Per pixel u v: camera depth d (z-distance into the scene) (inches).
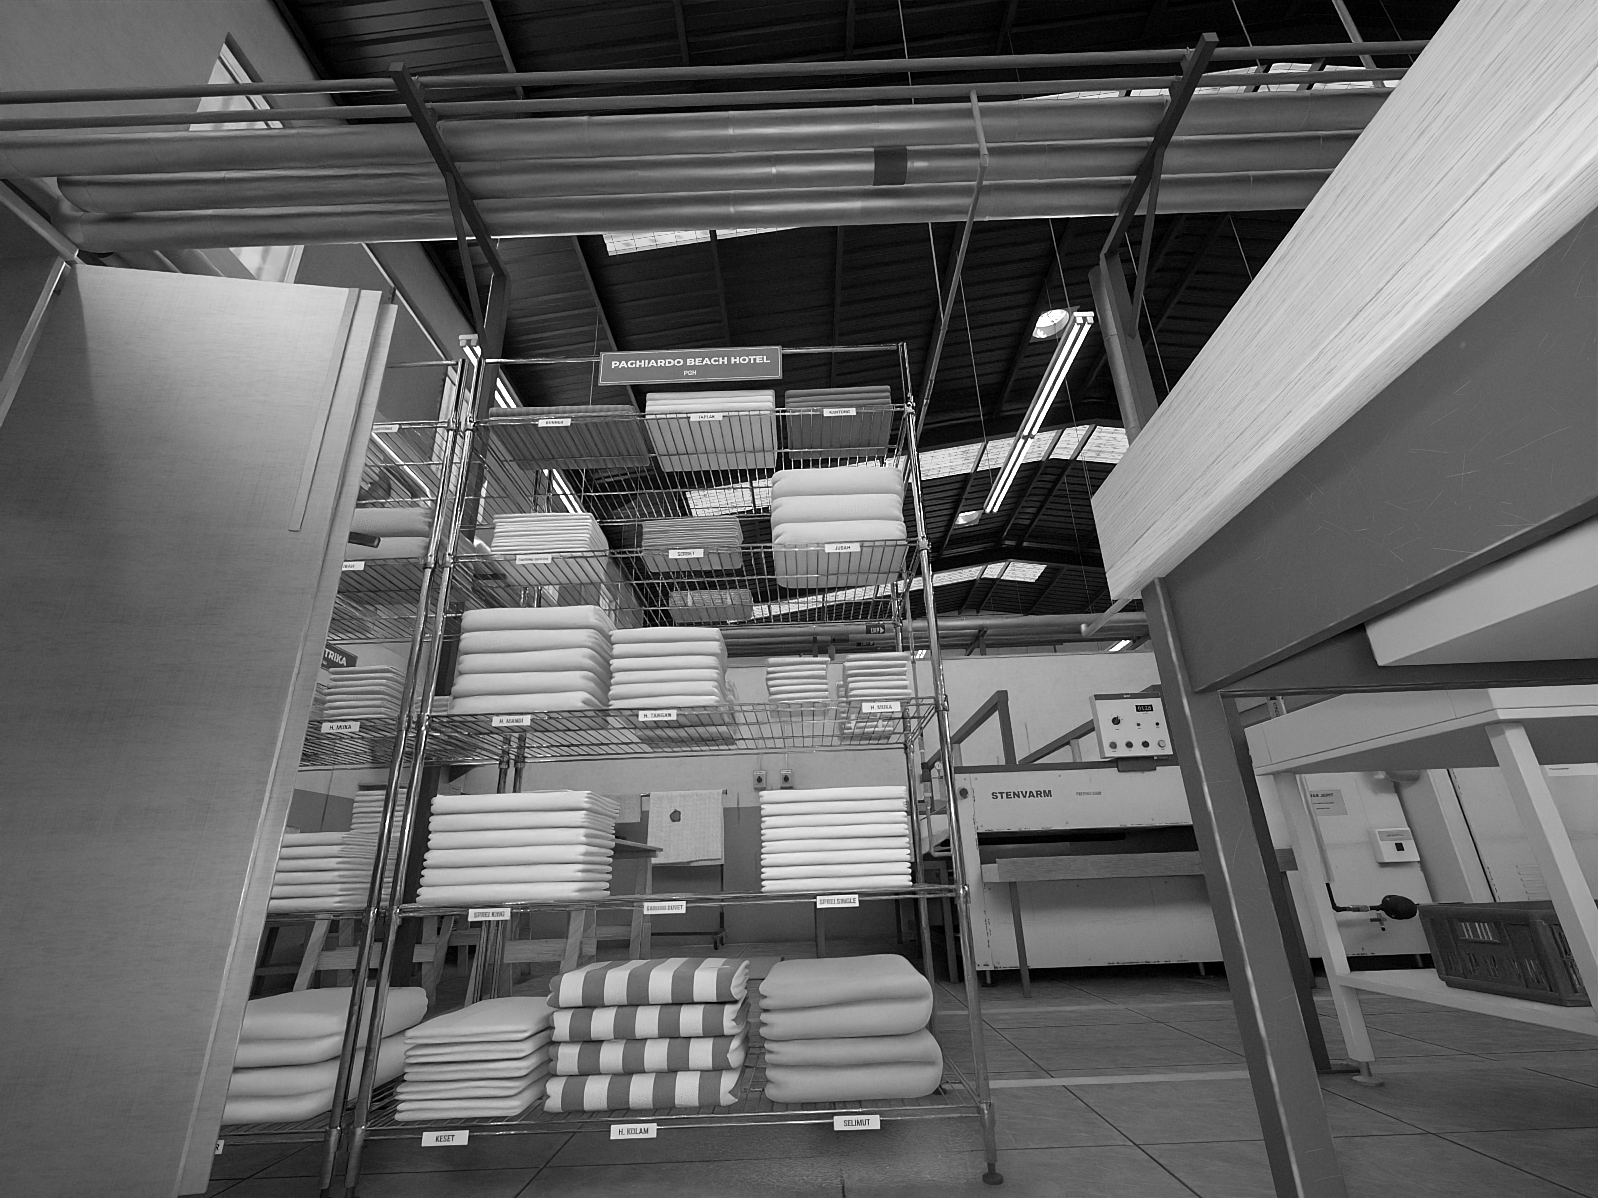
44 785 35.37
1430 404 17.40
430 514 72.80
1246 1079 72.82
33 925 33.28
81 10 136.23
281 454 43.58
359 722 63.44
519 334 309.34
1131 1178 50.69
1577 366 14.11
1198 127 98.11
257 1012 57.79
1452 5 237.17
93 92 90.76
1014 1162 54.24
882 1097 54.15
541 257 276.67
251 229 107.92
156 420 43.09
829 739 281.30
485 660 66.79
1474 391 16.26
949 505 539.28
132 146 96.42
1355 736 67.61
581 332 314.77
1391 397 18.52
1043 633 306.17
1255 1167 51.74
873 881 58.96
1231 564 25.63
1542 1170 49.47
